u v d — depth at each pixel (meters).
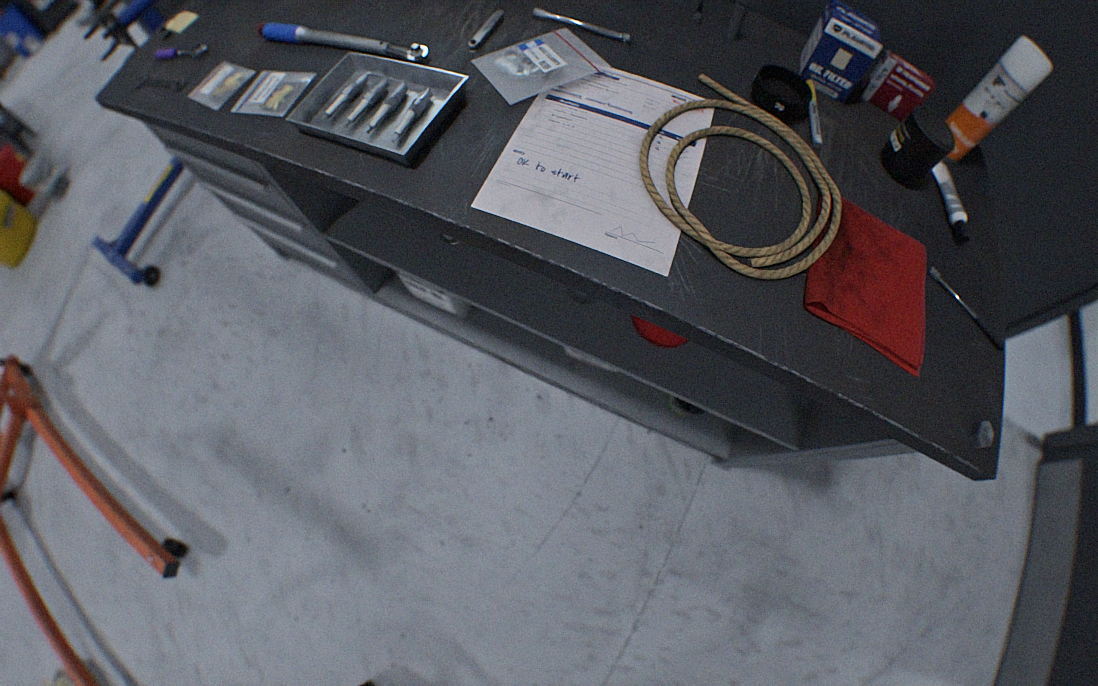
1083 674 0.497
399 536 1.149
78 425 1.213
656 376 0.785
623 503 1.182
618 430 1.248
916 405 0.369
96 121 1.833
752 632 1.043
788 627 1.040
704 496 1.183
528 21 0.546
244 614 1.043
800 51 0.544
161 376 1.290
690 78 0.508
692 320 0.400
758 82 0.464
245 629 1.026
